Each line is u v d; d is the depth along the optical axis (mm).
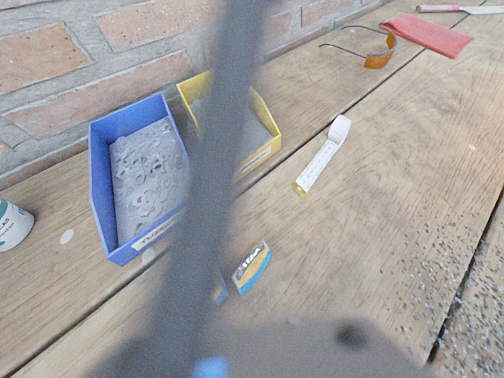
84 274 235
